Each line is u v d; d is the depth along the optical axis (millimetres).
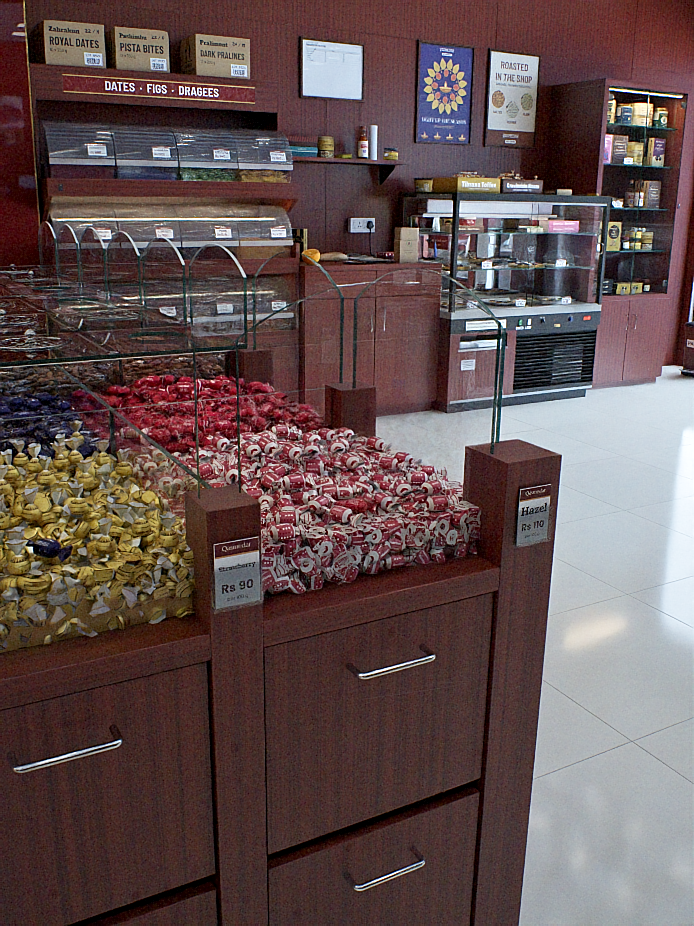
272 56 4926
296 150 4942
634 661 2505
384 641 1140
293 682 1086
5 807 942
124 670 964
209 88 4540
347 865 1213
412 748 1215
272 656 1061
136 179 4300
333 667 1111
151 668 979
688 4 6280
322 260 5147
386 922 1282
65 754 925
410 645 1164
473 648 1222
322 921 1218
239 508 981
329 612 1079
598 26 5948
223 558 981
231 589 997
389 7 5186
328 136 5212
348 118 5244
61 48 4165
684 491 4002
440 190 5192
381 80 5283
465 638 1209
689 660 2512
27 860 971
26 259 4232
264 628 1039
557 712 2249
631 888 1664
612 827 1830
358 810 1196
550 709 2262
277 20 4886
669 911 1608
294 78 5020
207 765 1056
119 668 960
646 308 6153
